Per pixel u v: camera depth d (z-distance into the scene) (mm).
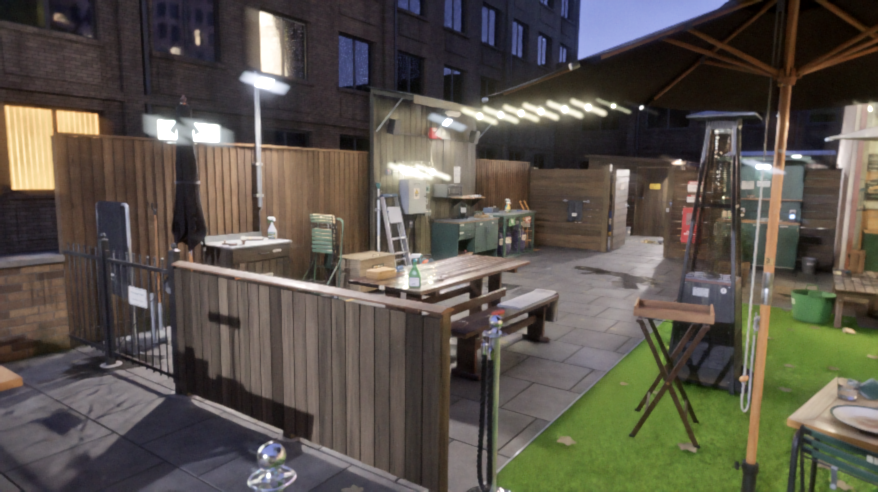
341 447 3160
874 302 6672
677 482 3031
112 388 4227
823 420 2105
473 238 9847
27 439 3409
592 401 4099
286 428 3427
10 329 4778
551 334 5827
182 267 3881
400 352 2835
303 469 3102
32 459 3174
